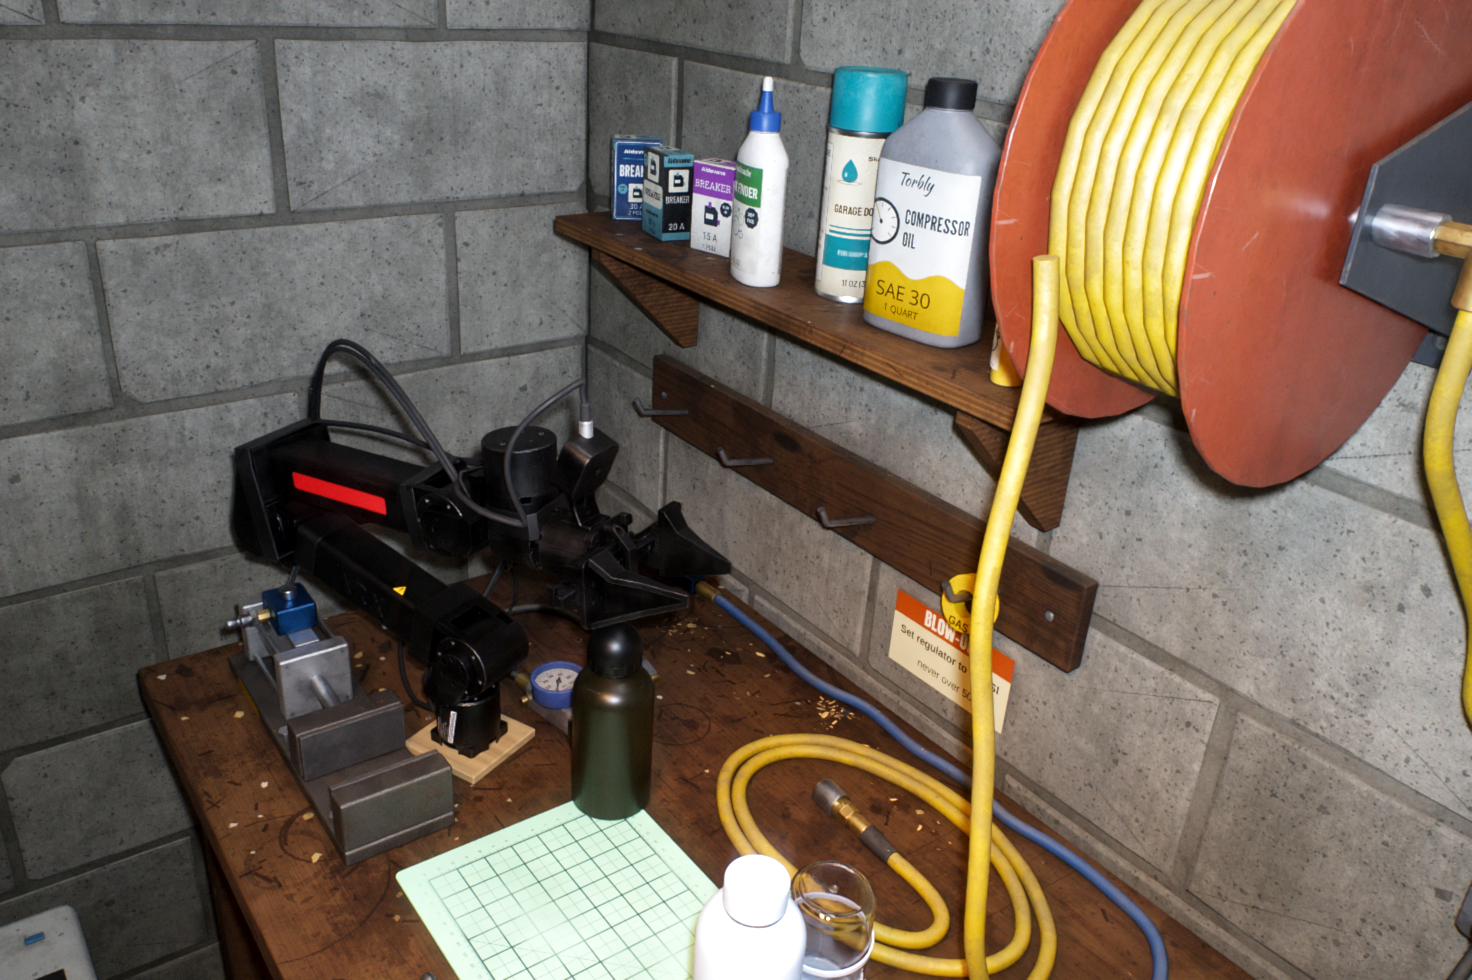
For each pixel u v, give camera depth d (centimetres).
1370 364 66.6
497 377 157.8
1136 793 101.8
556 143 150.0
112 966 155.9
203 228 128.5
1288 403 62.1
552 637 131.8
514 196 149.8
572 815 104.9
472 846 100.5
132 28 117.3
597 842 101.9
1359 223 57.6
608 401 163.1
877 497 118.0
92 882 149.5
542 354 160.7
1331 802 86.7
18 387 122.8
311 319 139.3
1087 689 103.8
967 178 88.8
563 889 96.6
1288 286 57.3
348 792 96.5
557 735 115.7
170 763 149.9
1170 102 55.3
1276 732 89.5
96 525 133.1
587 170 155.5
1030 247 62.3
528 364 160.0
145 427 132.3
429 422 154.1
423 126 138.6
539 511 94.8
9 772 137.7
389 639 129.4
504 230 150.2
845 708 122.9
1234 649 90.8
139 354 129.0
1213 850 96.3
